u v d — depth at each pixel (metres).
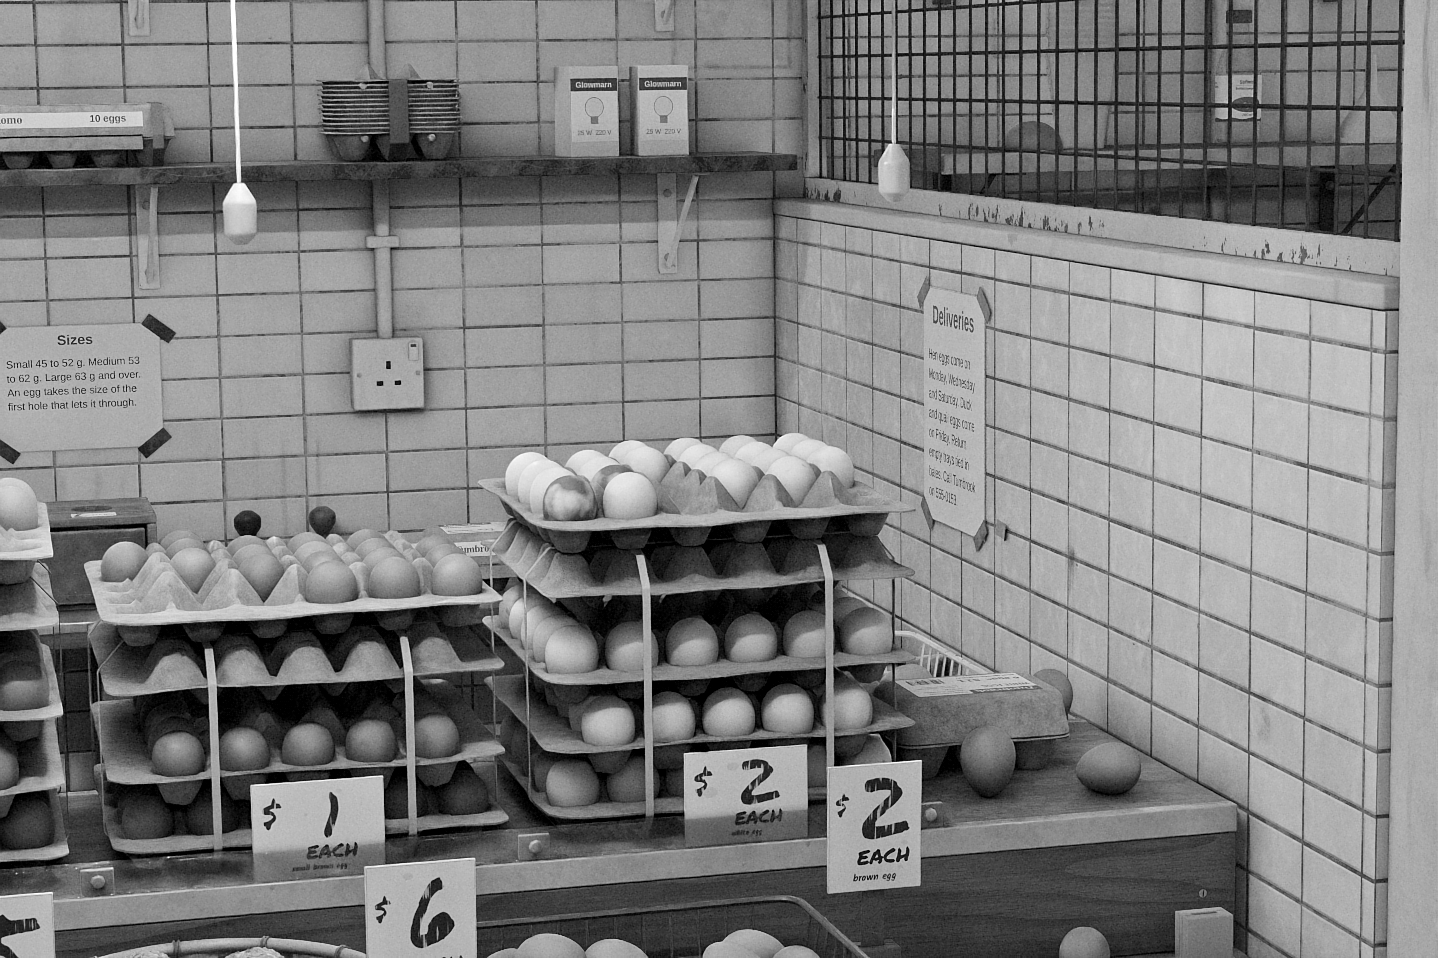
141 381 3.519
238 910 2.194
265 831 2.198
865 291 3.346
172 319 3.520
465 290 3.607
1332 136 3.877
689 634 2.322
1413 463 2.133
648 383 3.682
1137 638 2.622
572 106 3.486
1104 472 2.678
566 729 2.342
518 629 2.441
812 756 2.364
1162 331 2.536
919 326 3.166
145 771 2.216
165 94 3.484
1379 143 3.655
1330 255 2.304
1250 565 2.386
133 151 3.357
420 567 2.295
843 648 2.373
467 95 3.576
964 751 2.418
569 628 2.307
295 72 3.520
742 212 3.684
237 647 2.220
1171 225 2.599
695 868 2.283
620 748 2.281
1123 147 3.626
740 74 3.660
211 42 3.490
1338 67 2.297
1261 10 3.828
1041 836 2.355
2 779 2.172
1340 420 2.220
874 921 2.256
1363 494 2.189
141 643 2.219
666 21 3.614
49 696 2.240
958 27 3.725
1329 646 2.255
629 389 3.677
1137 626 2.621
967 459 3.031
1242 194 3.855
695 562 2.319
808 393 3.586
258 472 3.571
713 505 2.341
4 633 2.337
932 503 3.146
